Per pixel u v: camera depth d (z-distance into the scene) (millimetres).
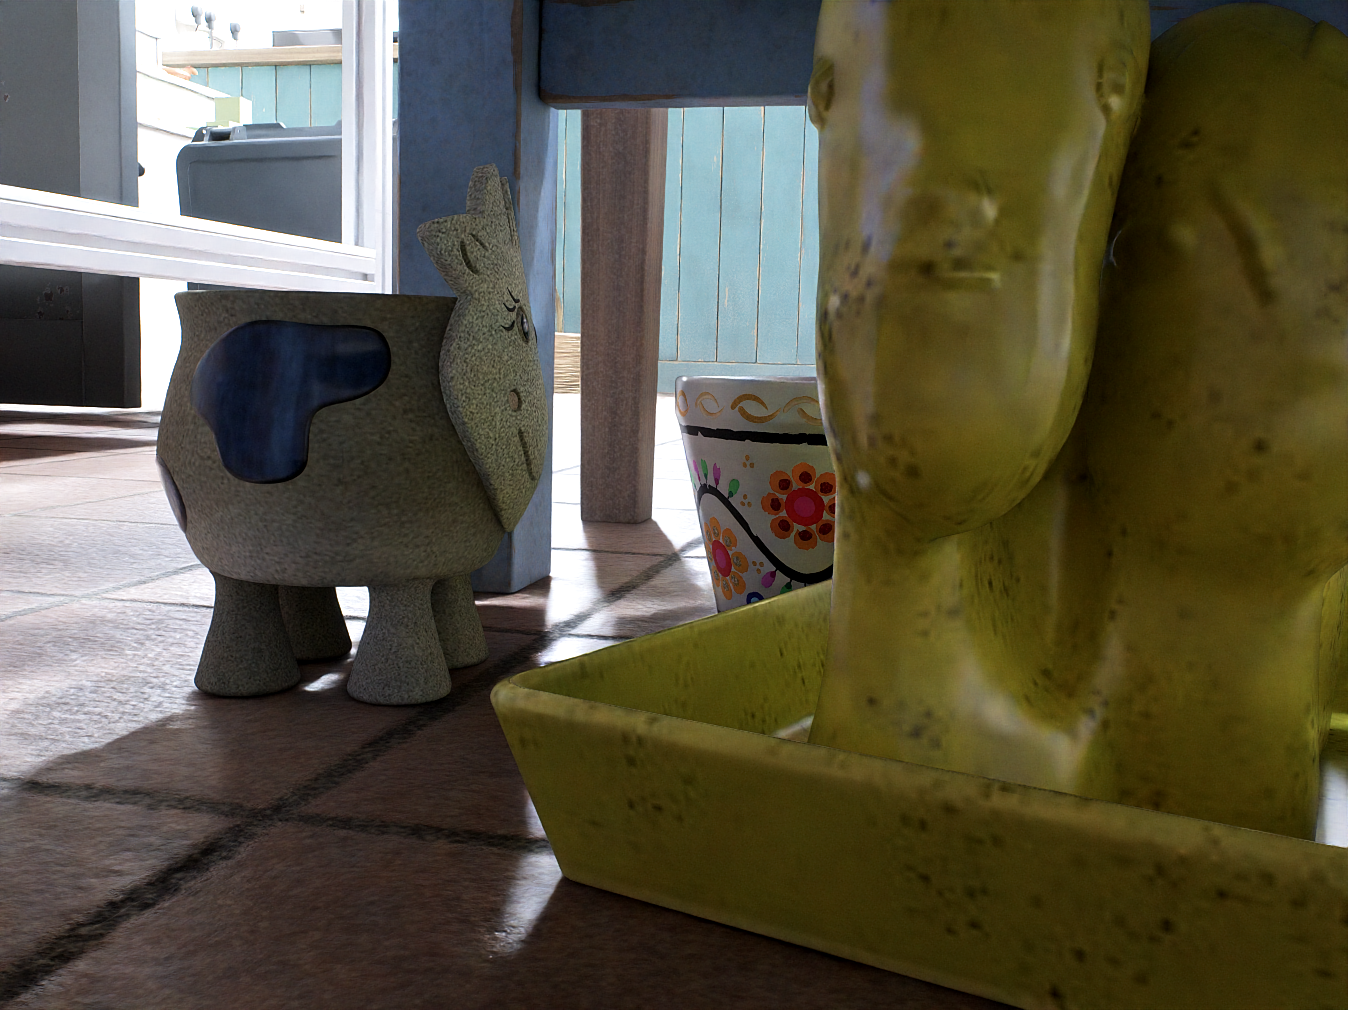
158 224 1285
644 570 699
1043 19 237
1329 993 202
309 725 400
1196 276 263
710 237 3603
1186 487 267
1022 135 235
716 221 3596
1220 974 211
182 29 4019
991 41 236
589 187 866
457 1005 233
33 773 350
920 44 240
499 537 451
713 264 3609
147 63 3506
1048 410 240
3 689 432
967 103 233
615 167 860
